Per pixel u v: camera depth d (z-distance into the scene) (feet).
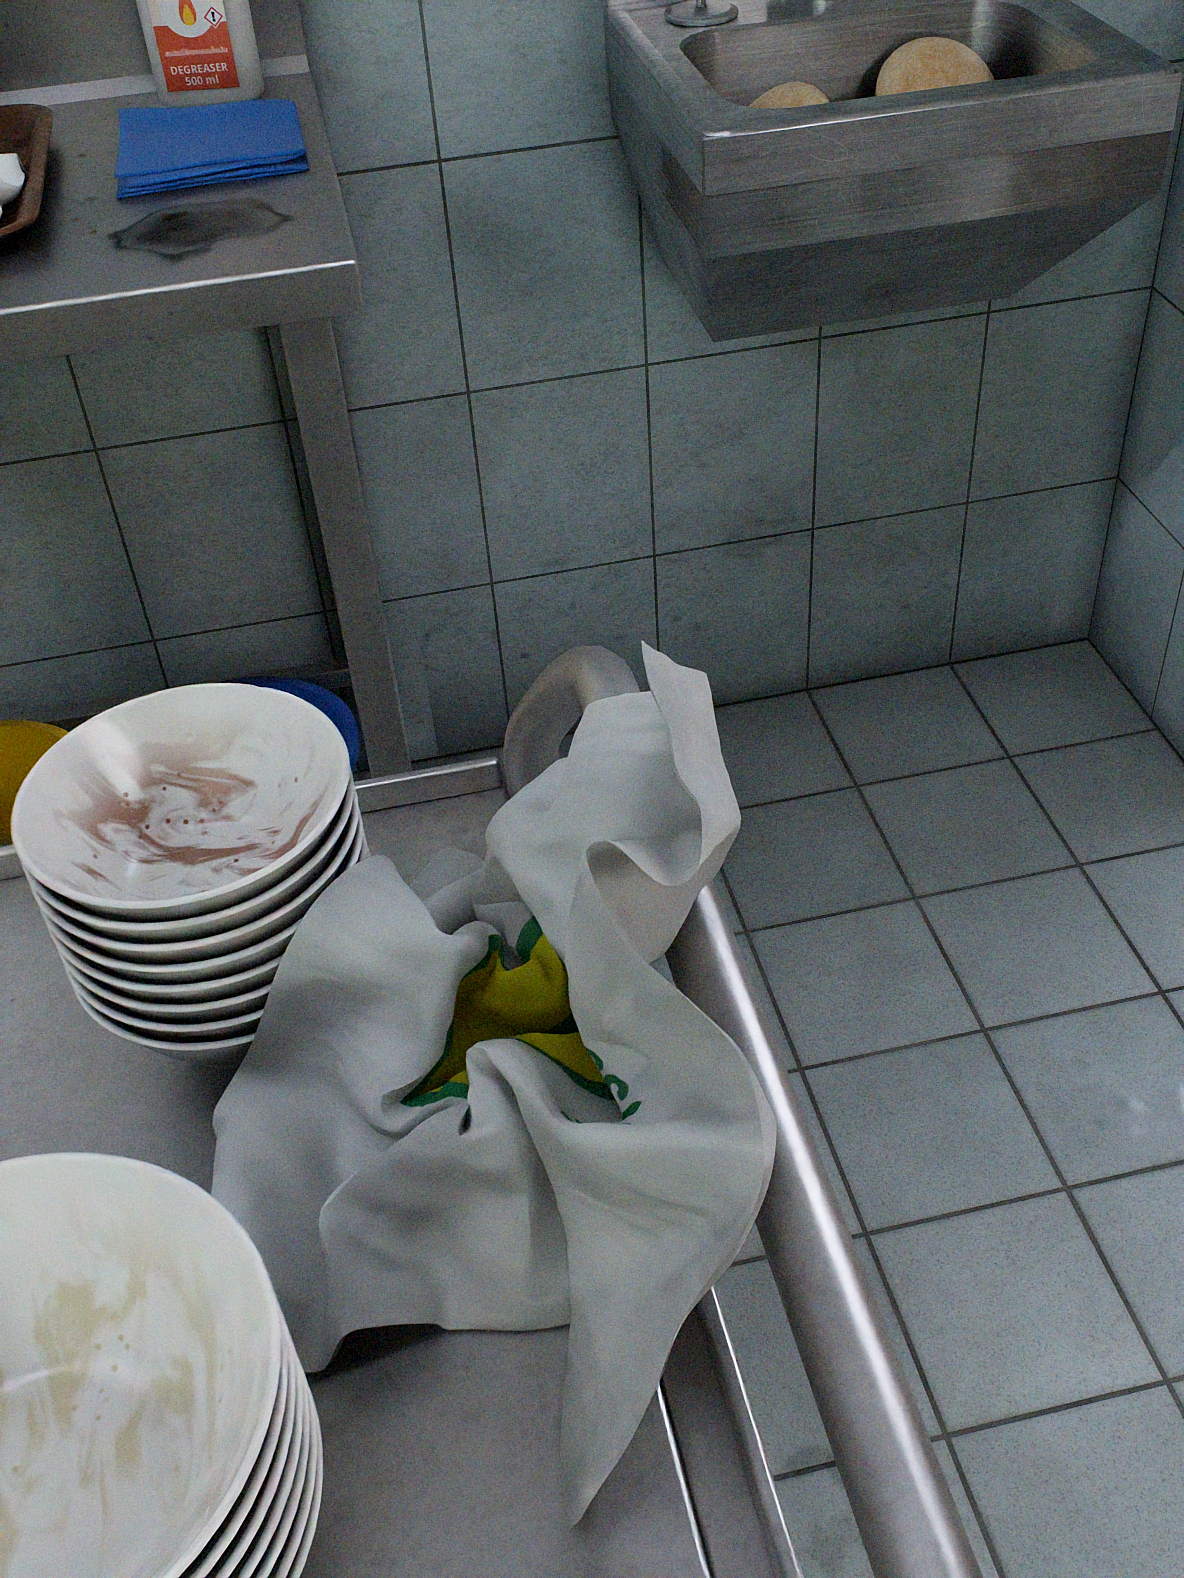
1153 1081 5.189
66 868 1.763
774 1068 1.569
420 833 2.284
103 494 5.563
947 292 4.876
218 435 5.513
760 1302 4.670
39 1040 2.030
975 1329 4.567
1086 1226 4.803
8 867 2.245
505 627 6.300
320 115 4.389
